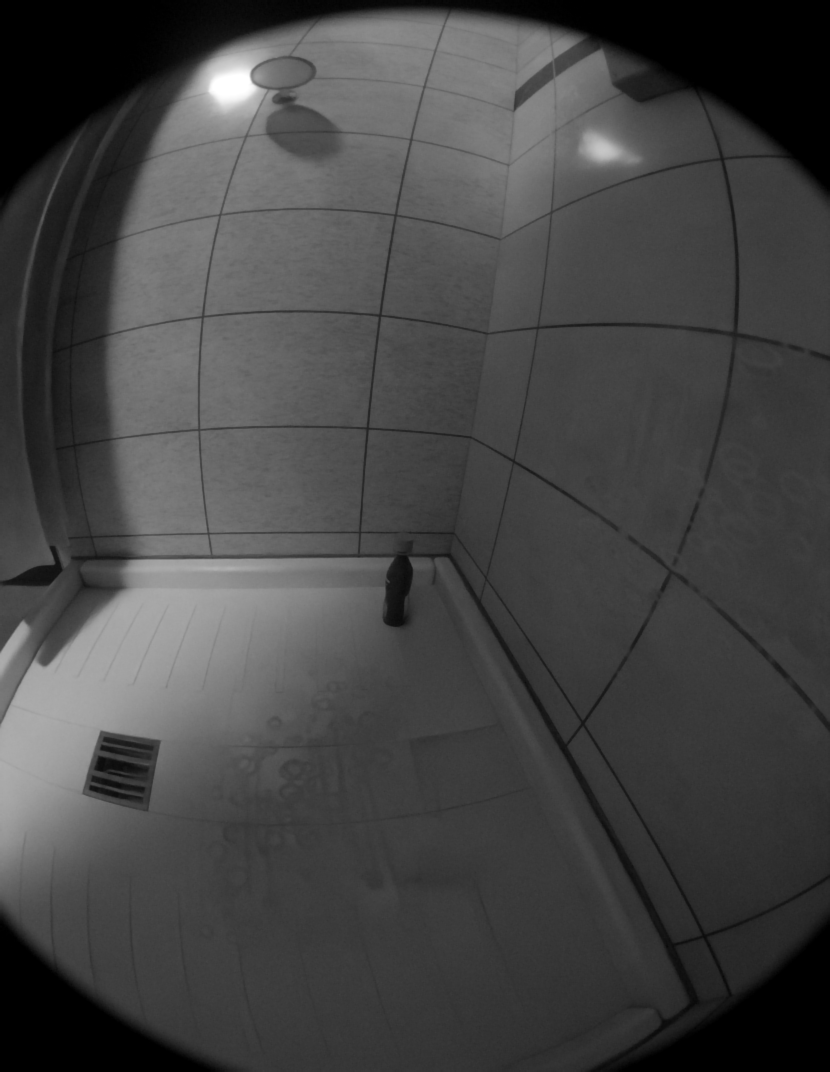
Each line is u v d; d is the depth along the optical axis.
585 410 0.333
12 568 0.300
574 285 0.306
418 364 0.544
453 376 0.567
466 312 0.510
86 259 0.246
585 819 0.273
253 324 0.442
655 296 0.205
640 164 0.132
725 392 0.169
